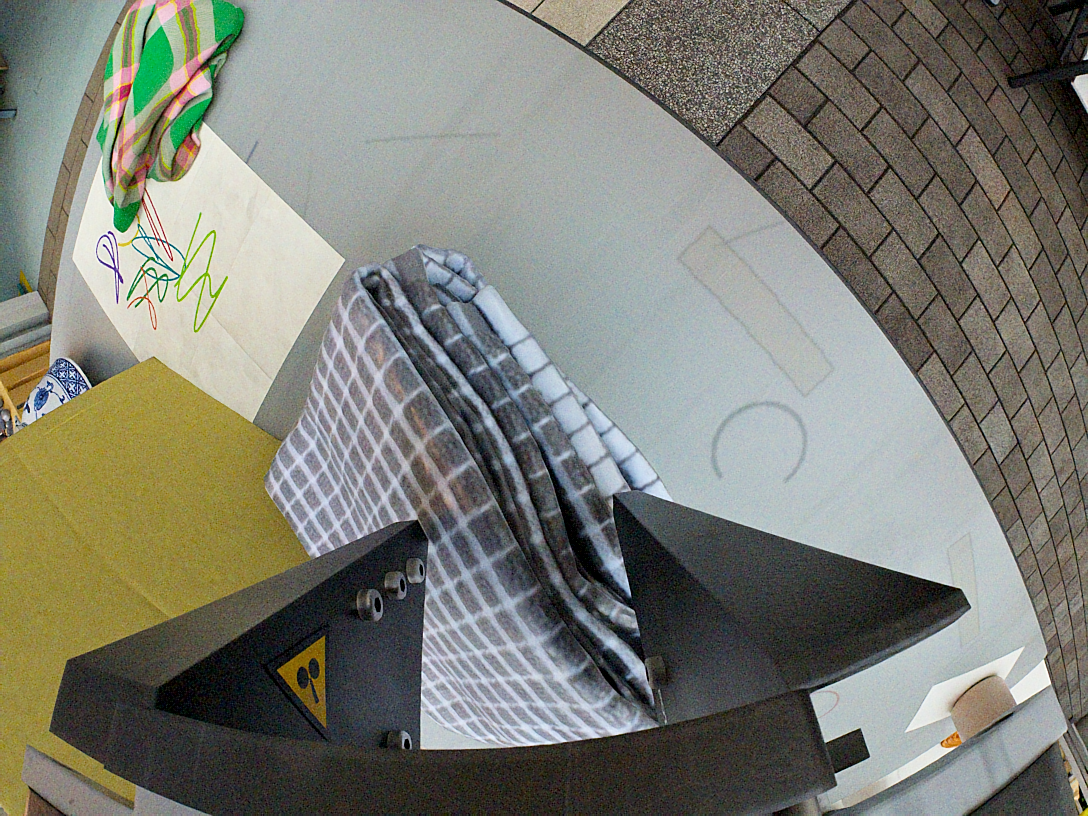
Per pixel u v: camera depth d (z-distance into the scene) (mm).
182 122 211
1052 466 915
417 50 206
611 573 124
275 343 280
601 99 207
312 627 58
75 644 115
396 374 116
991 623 289
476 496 109
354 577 76
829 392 244
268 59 211
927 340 887
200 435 267
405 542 108
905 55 654
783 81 748
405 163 231
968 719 295
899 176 772
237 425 295
